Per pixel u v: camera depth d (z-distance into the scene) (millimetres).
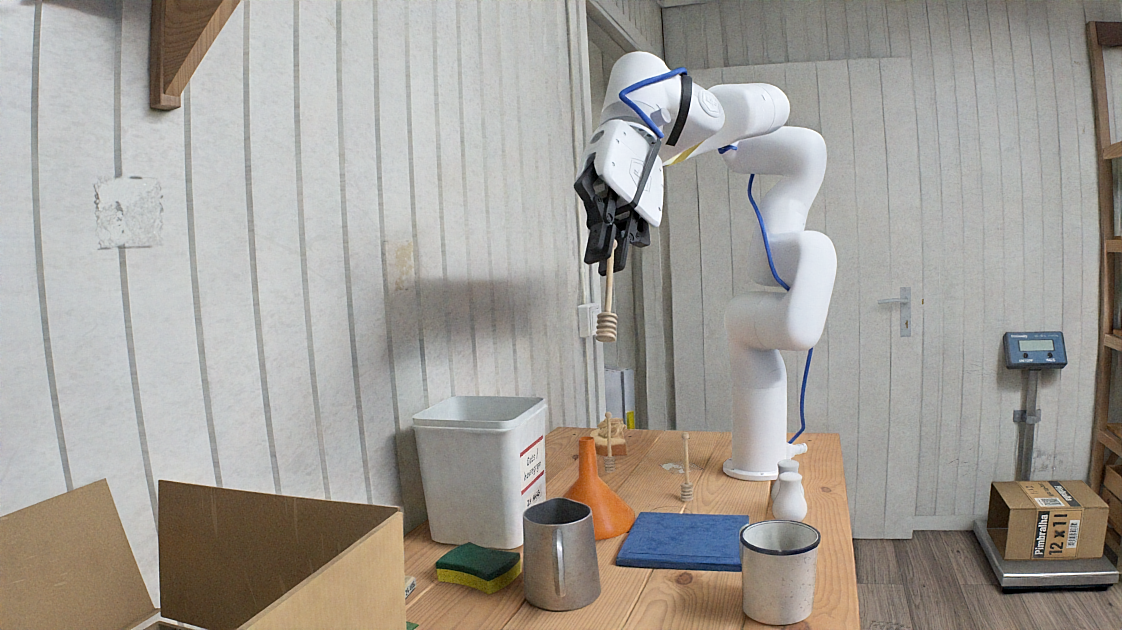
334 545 449
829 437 1338
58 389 482
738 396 1141
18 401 447
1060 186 2397
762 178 2652
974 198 2517
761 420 1121
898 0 2511
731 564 800
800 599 662
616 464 1262
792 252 1071
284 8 733
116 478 533
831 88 2529
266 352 725
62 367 487
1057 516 2085
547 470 1247
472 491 899
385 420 942
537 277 1479
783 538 731
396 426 976
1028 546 2128
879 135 2498
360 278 893
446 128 1109
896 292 2550
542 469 990
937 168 2558
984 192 2500
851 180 2552
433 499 918
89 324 513
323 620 325
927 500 2707
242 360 690
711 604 727
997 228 2499
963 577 2261
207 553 477
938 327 2624
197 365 638
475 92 1206
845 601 700
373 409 916
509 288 1357
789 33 2676
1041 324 2485
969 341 2587
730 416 2799
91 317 515
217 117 649
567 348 1650
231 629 463
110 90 530
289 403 758
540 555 730
